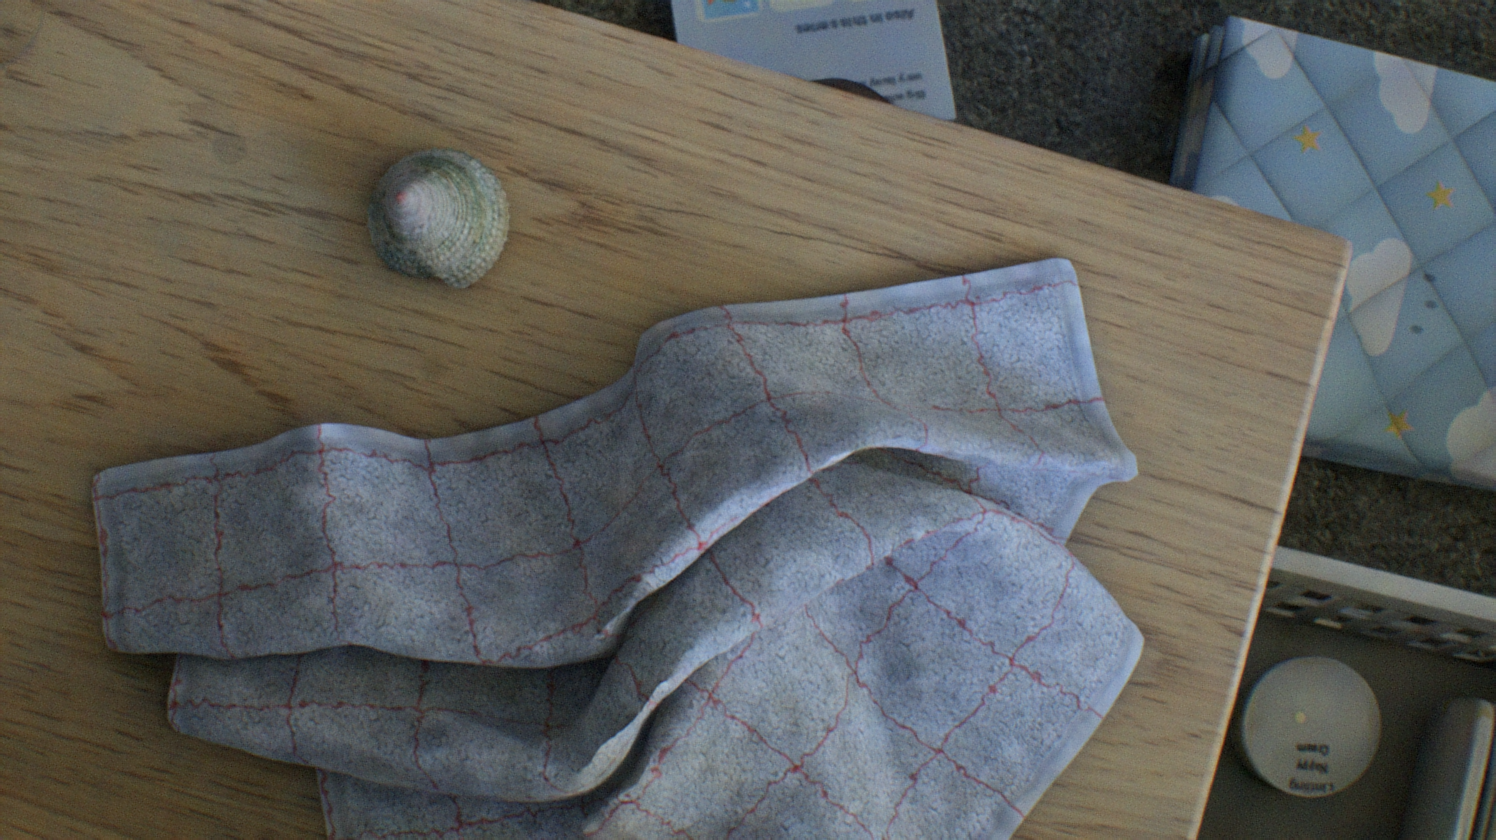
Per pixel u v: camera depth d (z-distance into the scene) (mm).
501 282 912
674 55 923
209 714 866
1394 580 1512
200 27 922
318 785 882
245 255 912
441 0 925
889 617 882
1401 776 1658
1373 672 1667
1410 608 1519
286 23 923
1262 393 910
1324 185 1641
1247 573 901
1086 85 1721
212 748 888
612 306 911
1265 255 917
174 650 878
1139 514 904
